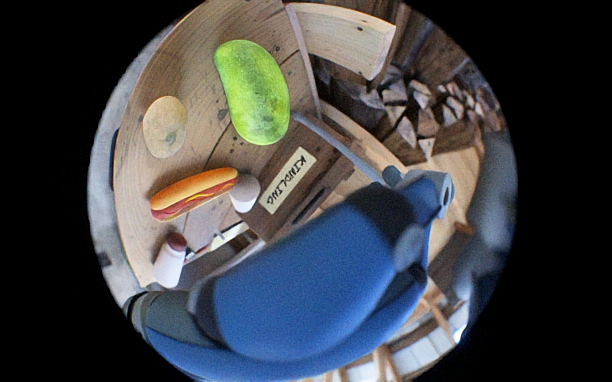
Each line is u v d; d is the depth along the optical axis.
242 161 0.231
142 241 0.096
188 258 0.226
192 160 0.131
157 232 0.125
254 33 0.063
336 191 0.727
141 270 0.099
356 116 0.336
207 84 0.080
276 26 0.066
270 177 0.320
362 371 0.476
